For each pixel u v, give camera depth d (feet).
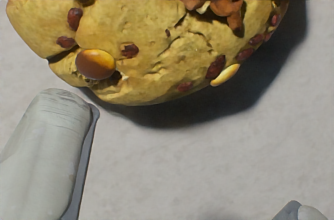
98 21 0.754
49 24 0.768
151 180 1.048
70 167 0.435
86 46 0.772
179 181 1.057
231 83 0.980
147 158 1.026
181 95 0.856
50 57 0.818
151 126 0.998
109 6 0.745
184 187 1.064
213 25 0.786
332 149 1.069
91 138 0.468
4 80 0.925
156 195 1.065
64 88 0.945
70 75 0.816
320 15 0.943
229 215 1.108
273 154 1.056
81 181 0.436
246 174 1.069
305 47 0.966
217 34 0.793
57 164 0.431
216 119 1.008
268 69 0.976
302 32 0.953
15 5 0.773
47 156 0.434
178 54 0.791
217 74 0.831
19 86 0.933
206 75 0.828
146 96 0.833
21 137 0.462
